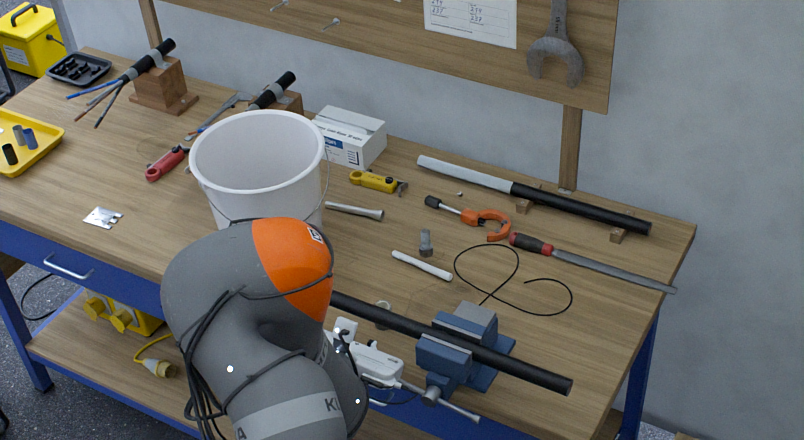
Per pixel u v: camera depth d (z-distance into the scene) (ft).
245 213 6.531
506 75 7.050
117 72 9.107
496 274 6.860
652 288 6.659
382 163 7.860
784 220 6.963
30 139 8.200
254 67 8.794
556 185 7.526
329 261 4.277
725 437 8.624
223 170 7.087
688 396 8.559
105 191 7.815
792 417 8.090
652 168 7.266
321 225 7.087
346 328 5.577
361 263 7.025
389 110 8.271
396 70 7.954
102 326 9.725
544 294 6.690
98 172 8.004
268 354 4.038
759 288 7.446
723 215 7.201
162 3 8.894
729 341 7.929
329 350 4.896
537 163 7.801
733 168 6.912
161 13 8.985
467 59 7.140
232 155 7.097
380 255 7.074
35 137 8.249
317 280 4.187
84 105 8.737
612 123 7.199
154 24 8.713
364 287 6.846
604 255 6.932
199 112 8.545
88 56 9.191
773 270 7.278
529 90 7.029
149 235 7.391
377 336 6.503
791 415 8.082
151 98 8.536
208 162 6.910
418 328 6.006
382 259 7.042
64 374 9.528
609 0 6.268
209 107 8.592
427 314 6.621
